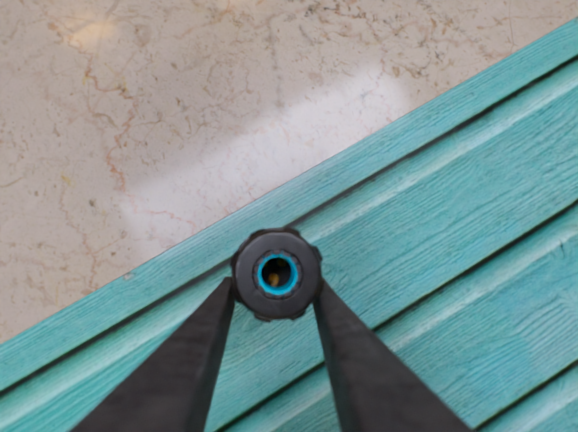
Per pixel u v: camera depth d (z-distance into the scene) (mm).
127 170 225
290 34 241
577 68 256
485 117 248
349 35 244
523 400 232
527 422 231
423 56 247
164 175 226
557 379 235
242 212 229
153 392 69
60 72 227
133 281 220
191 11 237
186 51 234
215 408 217
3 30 227
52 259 217
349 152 238
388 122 241
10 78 224
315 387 223
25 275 215
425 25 249
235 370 220
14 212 217
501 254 240
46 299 214
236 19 239
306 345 225
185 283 222
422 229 237
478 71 249
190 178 227
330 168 236
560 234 244
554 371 235
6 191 218
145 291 220
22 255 216
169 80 232
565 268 242
